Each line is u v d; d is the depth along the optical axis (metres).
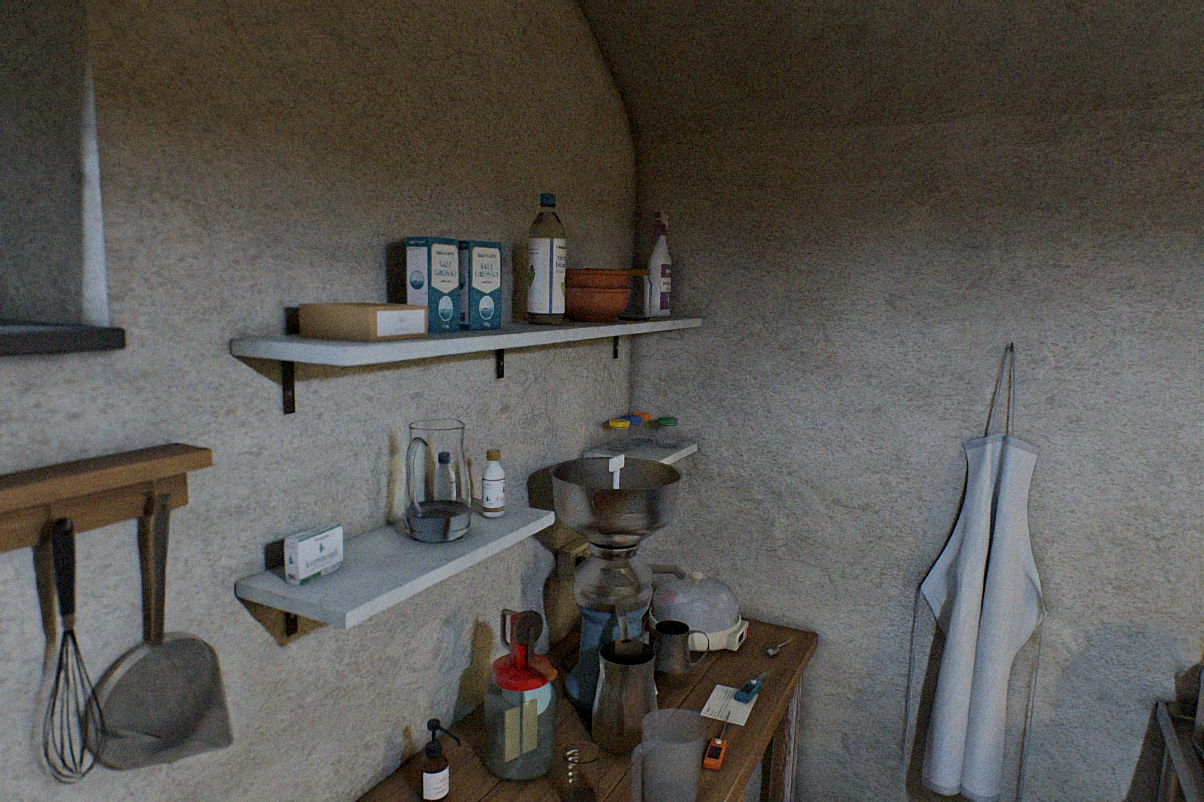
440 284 1.337
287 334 1.221
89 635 0.990
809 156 2.052
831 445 2.131
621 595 1.720
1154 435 1.795
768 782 2.337
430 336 1.262
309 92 1.215
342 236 1.301
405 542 1.365
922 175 1.943
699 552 2.347
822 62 1.859
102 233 0.966
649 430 2.371
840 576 2.162
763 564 2.259
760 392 2.202
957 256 1.933
